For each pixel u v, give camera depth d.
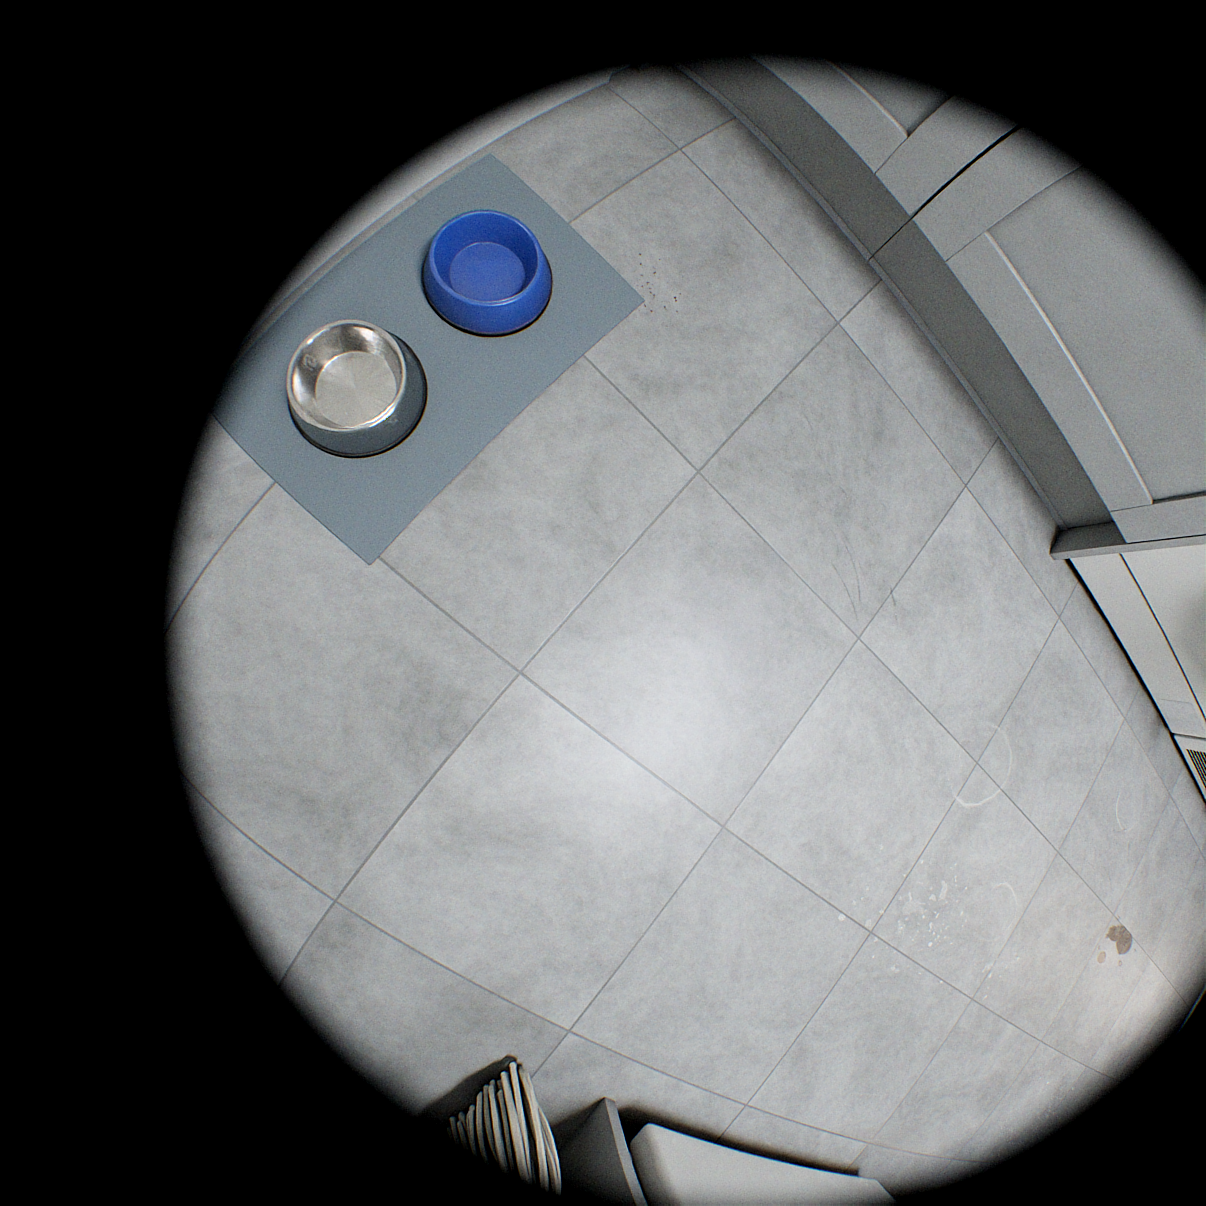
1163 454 0.629
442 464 0.534
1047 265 0.542
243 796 0.463
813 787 0.733
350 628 0.507
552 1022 0.596
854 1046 0.783
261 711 0.472
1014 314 0.614
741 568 0.680
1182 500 0.652
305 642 0.490
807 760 0.728
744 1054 0.704
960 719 0.841
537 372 0.569
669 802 0.650
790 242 0.696
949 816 0.839
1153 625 0.898
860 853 0.770
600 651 0.612
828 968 0.755
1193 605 0.794
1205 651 0.848
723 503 0.668
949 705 0.830
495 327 0.535
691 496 0.651
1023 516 0.890
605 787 0.618
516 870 0.579
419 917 0.537
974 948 0.881
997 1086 0.944
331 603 0.499
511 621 0.572
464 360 0.538
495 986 0.570
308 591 0.489
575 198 0.578
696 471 0.652
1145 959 1.158
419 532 0.532
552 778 0.594
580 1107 0.610
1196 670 0.899
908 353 0.781
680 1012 0.663
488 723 0.565
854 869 0.766
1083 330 0.577
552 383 0.580
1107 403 0.631
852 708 0.756
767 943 0.712
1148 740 1.085
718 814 0.677
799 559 0.714
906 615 0.790
